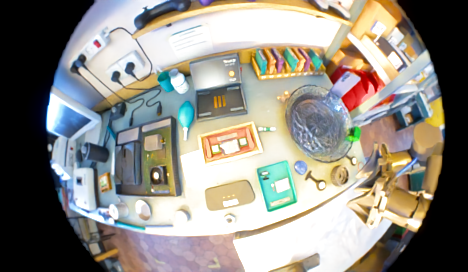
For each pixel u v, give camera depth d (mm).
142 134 367
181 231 276
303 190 329
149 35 258
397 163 130
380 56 238
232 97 406
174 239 905
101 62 223
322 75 486
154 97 427
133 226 245
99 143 352
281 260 261
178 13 178
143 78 382
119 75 291
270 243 288
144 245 807
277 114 409
